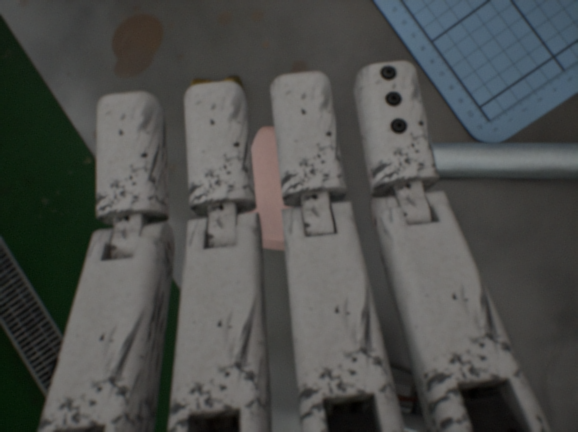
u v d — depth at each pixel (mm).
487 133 257
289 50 277
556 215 255
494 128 256
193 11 286
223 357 68
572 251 255
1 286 1335
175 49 288
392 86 93
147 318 75
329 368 66
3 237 1252
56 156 1223
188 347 69
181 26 287
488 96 257
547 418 258
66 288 1226
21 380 1252
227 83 95
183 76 288
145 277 79
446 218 83
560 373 257
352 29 271
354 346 67
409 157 89
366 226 272
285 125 92
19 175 1241
